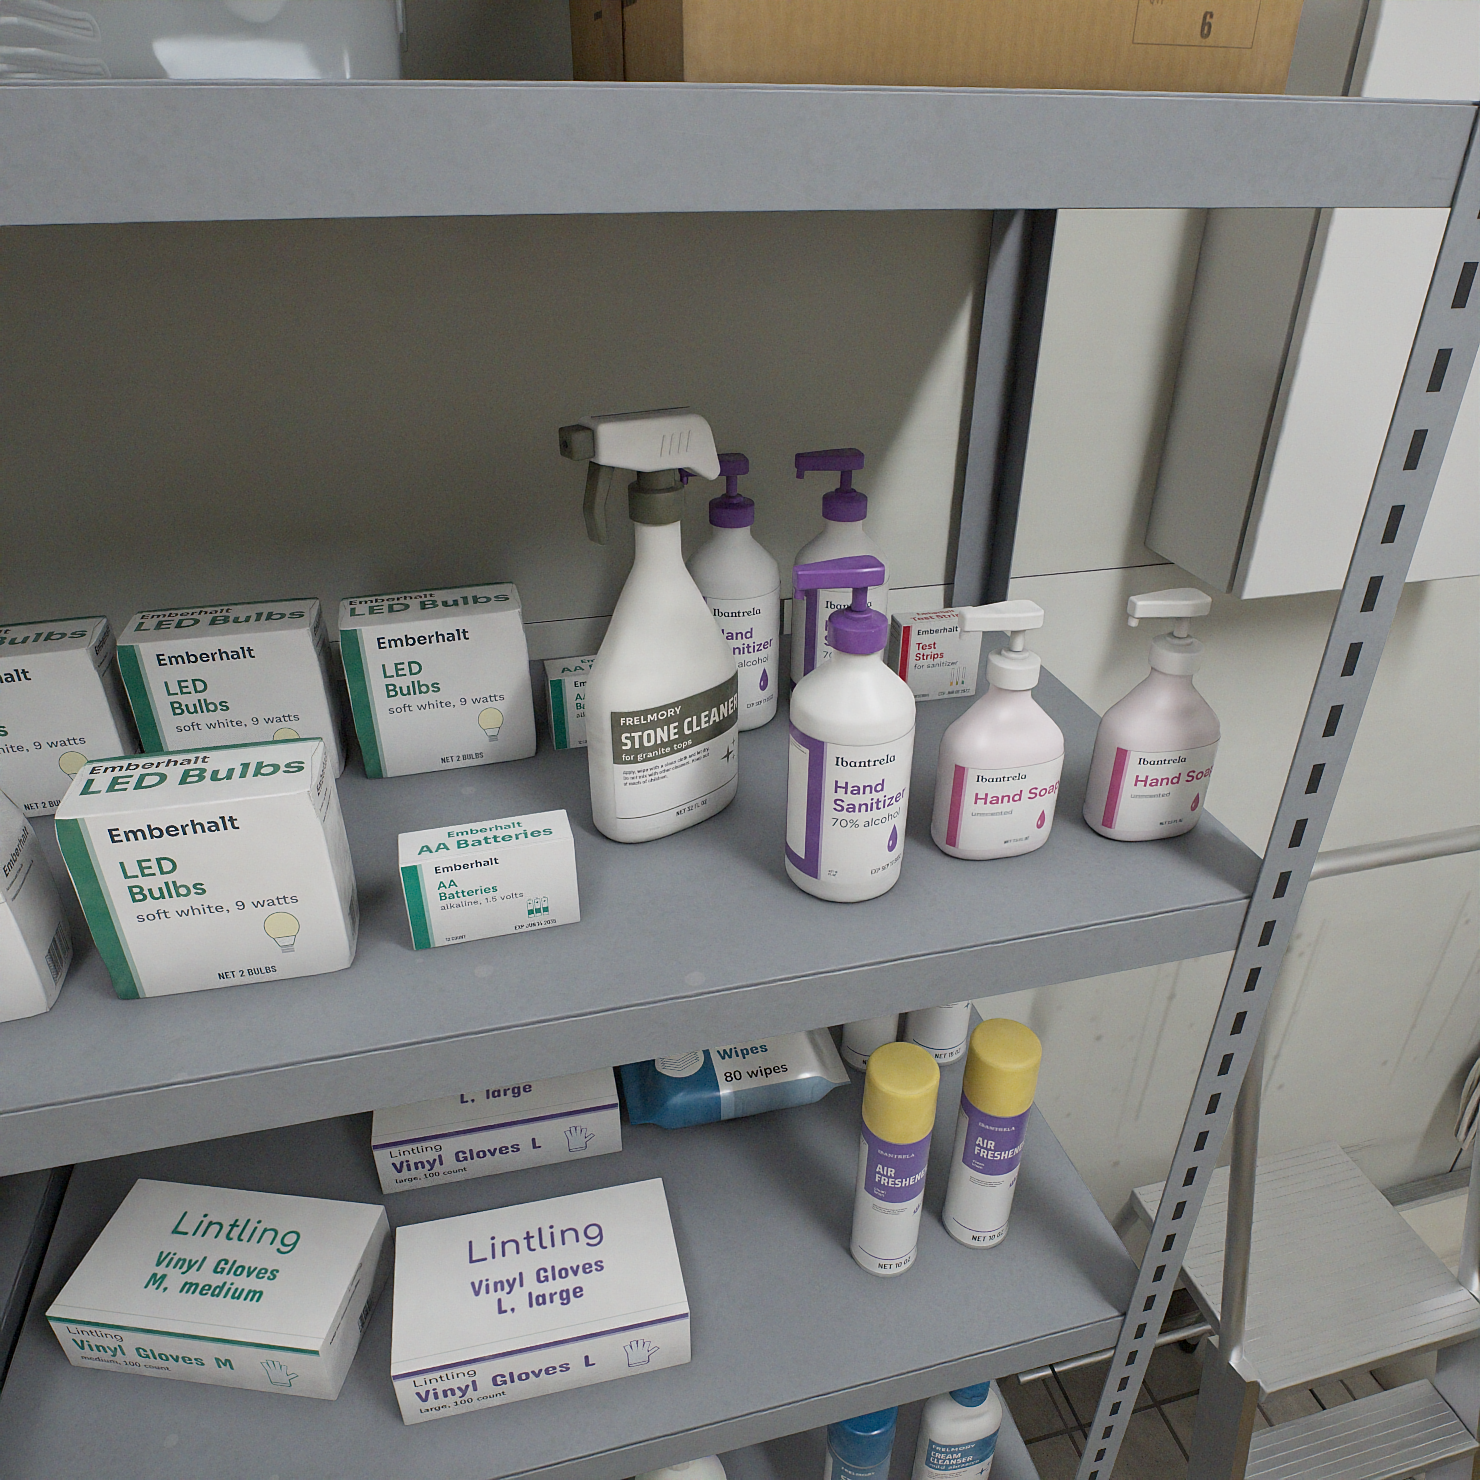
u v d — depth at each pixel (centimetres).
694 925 63.6
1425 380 51.1
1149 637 112.6
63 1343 81.1
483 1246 84.8
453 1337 78.3
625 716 65.6
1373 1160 175.1
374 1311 86.9
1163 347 97.6
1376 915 144.5
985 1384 102.6
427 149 36.9
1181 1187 79.3
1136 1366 91.0
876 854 63.6
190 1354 79.7
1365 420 88.8
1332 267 81.5
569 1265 83.4
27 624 72.2
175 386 79.3
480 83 36.6
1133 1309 86.2
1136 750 67.5
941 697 88.6
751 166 39.7
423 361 82.8
